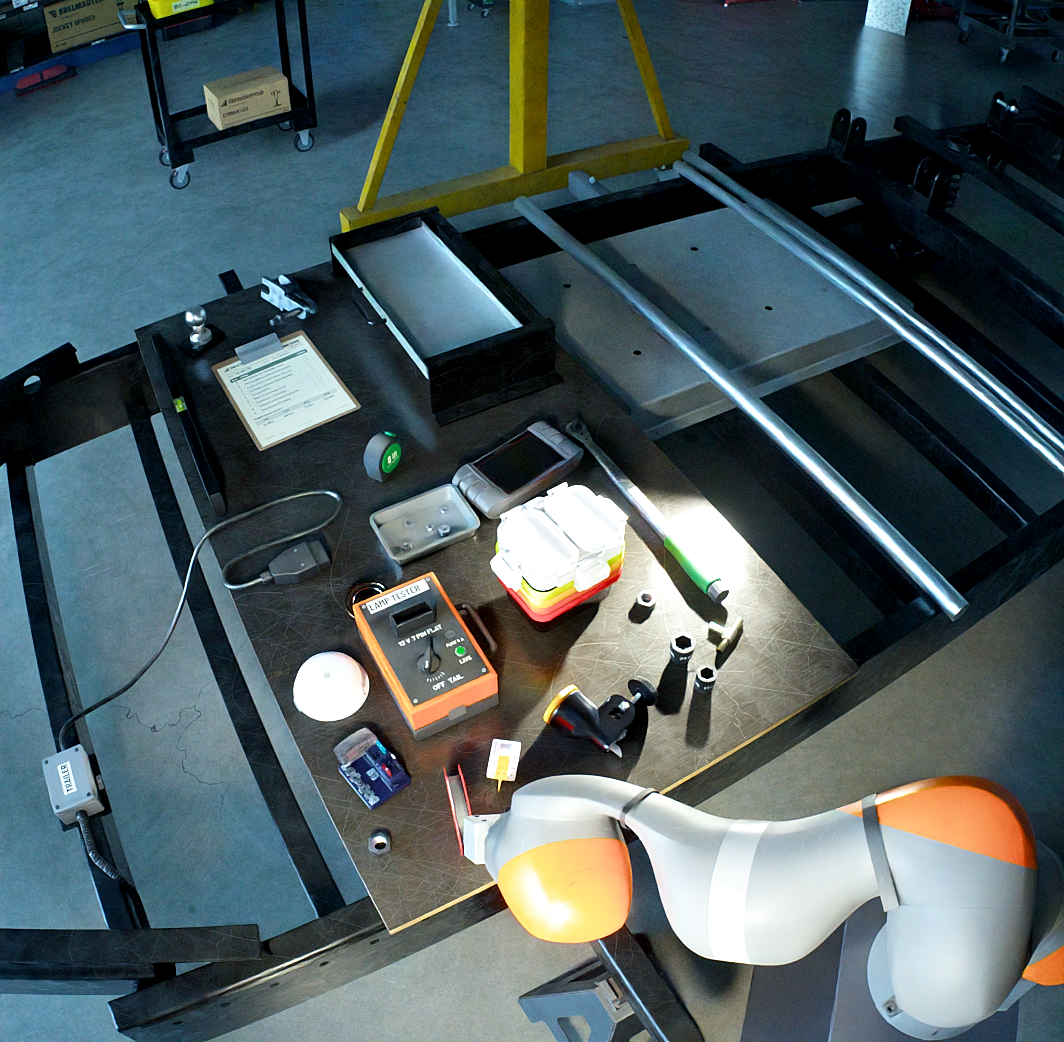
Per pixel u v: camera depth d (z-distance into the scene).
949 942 0.620
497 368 1.829
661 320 2.014
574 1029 1.546
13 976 1.051
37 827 1.767
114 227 3.546
